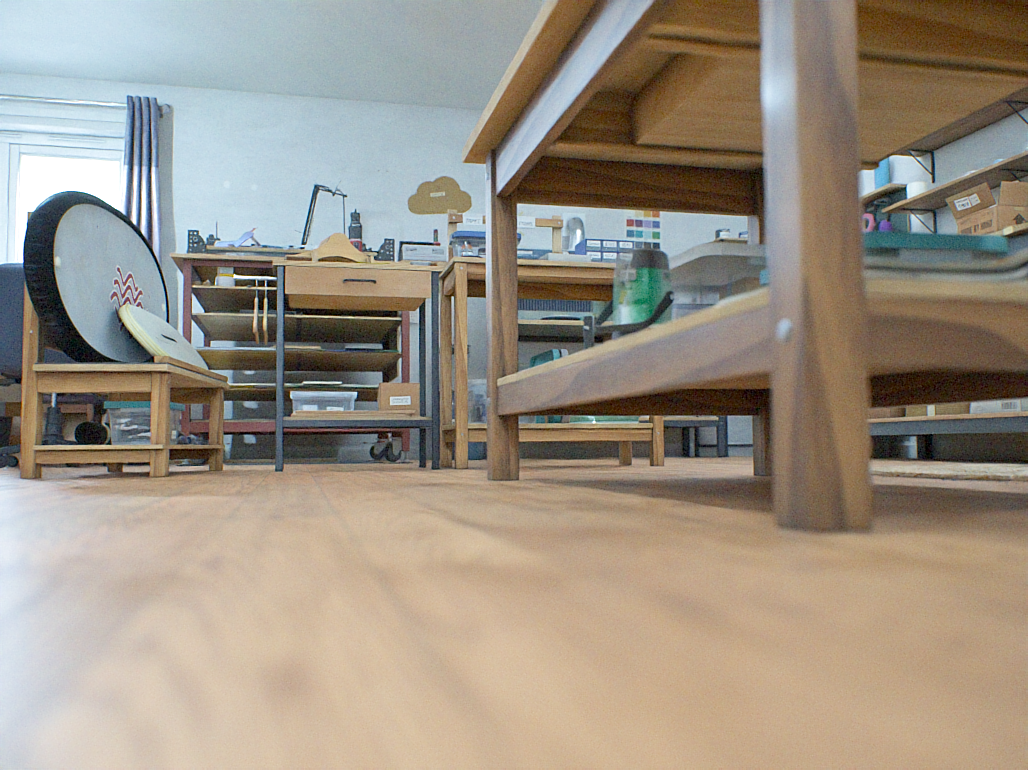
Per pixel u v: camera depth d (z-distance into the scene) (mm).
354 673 342
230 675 341
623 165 2389
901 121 1773
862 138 1870
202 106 5889
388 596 518
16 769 242
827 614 453
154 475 2725
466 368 3448
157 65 5537
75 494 1726
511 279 2273
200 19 4948
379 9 4852
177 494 1695
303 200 6002
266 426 4586
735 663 353
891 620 436
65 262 2658
